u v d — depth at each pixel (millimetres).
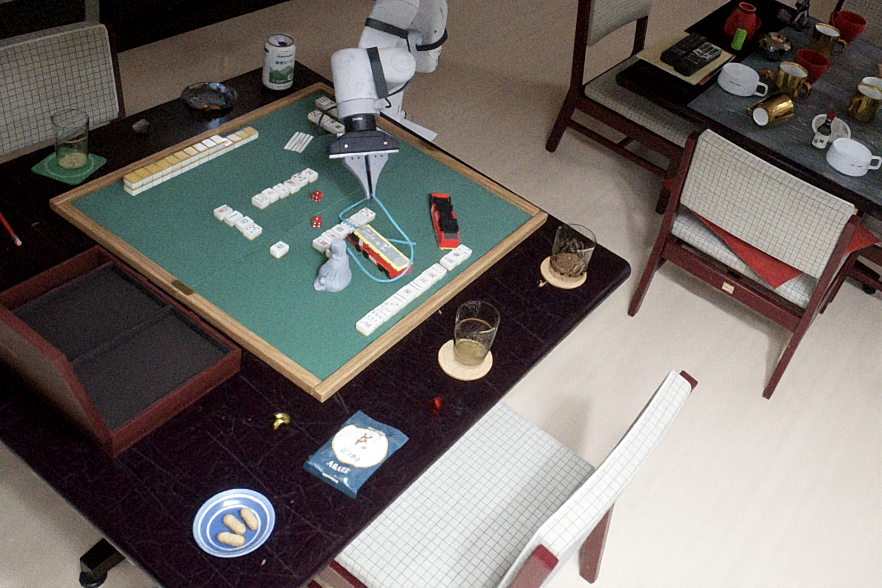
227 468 1333
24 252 1558
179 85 2999
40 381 1251
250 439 1380
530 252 1882
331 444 1386
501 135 3233
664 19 4370
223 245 1670
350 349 1550
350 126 1746
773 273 2368
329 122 2023
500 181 3015
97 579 1698
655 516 2126
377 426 1449
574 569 1968
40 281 1473
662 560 2039
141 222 1665
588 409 2333
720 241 2526
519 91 3504
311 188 1856
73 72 2001
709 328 2693
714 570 2051
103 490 1261
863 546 2204
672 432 2341
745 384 2544
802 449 2404
